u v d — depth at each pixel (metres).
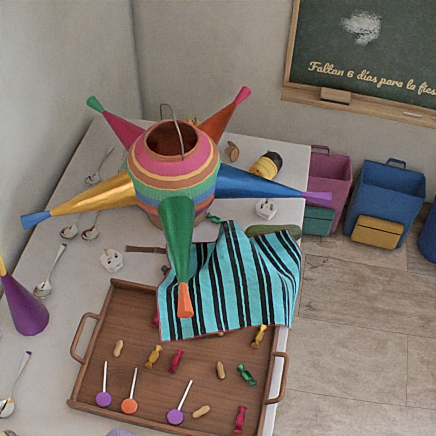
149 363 1.004
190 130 1.200
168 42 1.780
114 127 1.266
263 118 1.982
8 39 0.973
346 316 1.905
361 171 1.935
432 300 1.952
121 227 1.248
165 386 0.989
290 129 1.998
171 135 1.232
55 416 0.946
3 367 1.004
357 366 1.776
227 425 0.942
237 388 0.991
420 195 1.919
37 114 1.186
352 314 1.911
